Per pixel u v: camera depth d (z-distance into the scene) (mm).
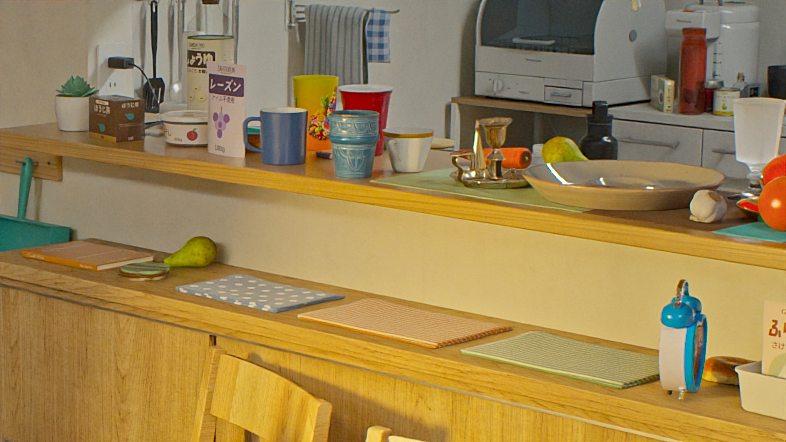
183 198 4217
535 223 3263
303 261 3995
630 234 3135
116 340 4004
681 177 3419
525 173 3372
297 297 3812
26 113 4546
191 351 3853
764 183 3280
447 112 6459
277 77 5990
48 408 4186
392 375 3491
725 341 3334
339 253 3924
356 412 3594
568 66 6115
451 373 3374
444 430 3454
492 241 3653
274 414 3521
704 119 5725
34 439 4233
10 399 4273
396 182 3535
